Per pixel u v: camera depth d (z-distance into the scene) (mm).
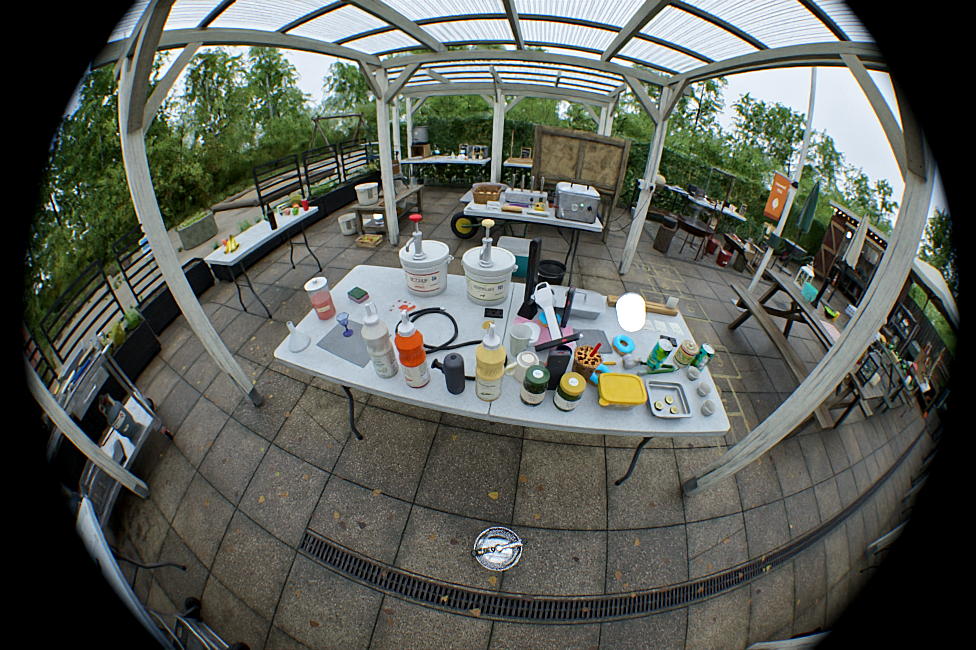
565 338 888
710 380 873
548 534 1016
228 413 1290
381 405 1562
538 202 2437
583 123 15826
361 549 882
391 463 1275
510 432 1478
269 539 776
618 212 5173
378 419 1482
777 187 1678
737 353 1991
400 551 911
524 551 951
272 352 1794
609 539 965
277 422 1342
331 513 995
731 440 1310
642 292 2727
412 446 1370
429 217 4185
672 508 1041
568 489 1203
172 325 1848
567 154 3097
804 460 987
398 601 707
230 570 529
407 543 948
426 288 1194
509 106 4526
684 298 2694
